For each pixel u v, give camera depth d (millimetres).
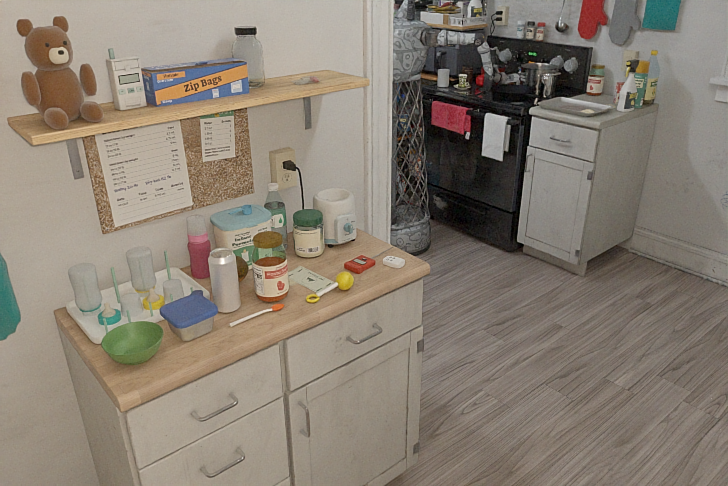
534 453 2268
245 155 1747
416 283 1762
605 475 2172
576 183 3247
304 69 1795
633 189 3530
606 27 3504
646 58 3382
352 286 1637
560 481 2148
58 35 1223
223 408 1388
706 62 3155
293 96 1563
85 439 1723
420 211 3901
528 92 3580
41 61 1220
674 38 3241
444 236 3980
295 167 1780
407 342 1828
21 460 1618
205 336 1429
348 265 1713
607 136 3122
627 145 3300
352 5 1831
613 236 3562
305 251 1772
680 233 3517
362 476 1914
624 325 3034
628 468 2201
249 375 1455
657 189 3547
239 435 1499
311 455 1715
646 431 2368
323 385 1642
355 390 1748
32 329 1523
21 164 1384
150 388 1270
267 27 1672
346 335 1637
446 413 2465
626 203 3531
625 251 3772
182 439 1386
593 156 3121
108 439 1452
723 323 3045
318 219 1747
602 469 2197
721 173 3254
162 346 1393
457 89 3753
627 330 2994
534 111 3297
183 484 1432
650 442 2316
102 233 1554
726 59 3061
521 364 2753
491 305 3209
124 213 1568
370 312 1671
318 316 1524
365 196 2122
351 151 2020
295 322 1486
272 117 1777
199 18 1541
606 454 2262
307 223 1736
